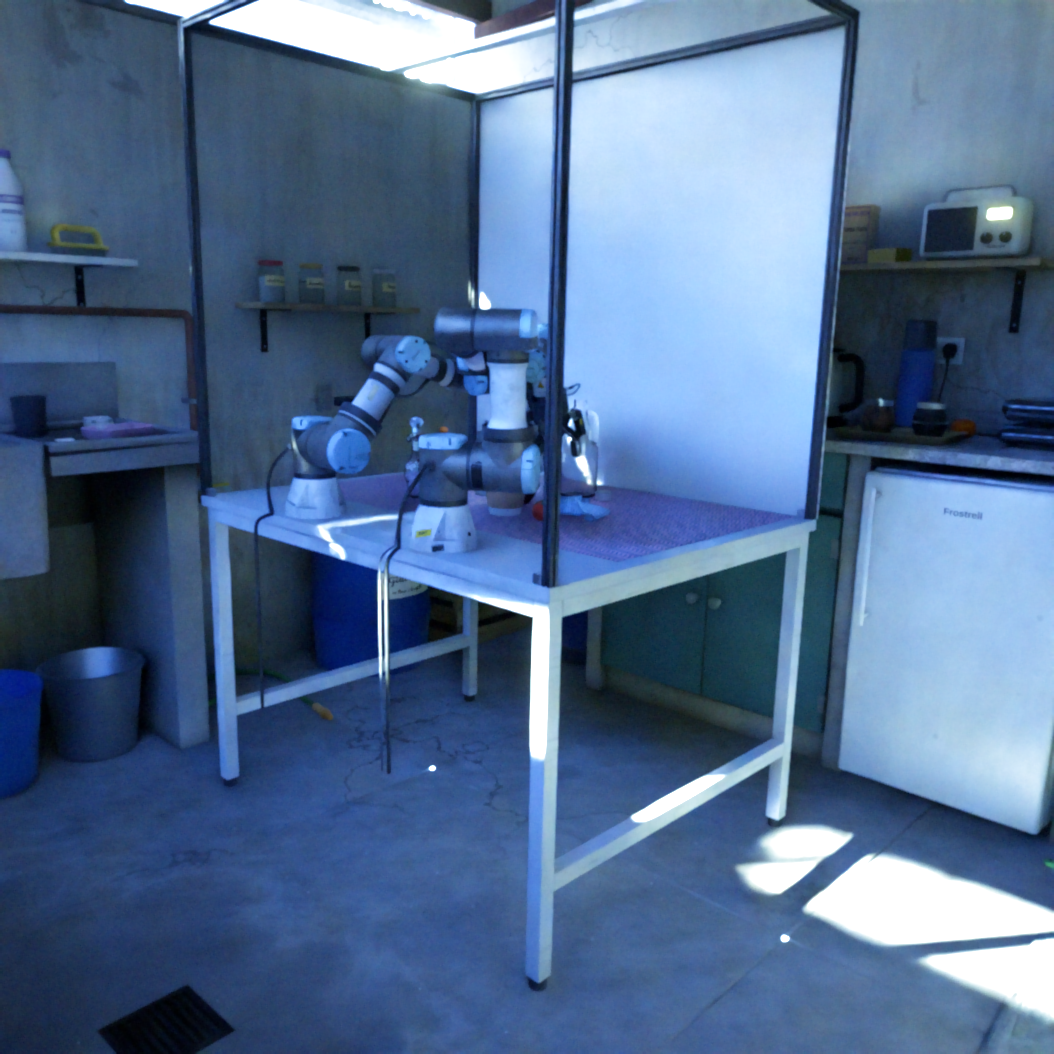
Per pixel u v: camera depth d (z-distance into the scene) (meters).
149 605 2.608
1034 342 2.534
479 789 2.416
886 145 2.725
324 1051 1.533
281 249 3.117
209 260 2.944
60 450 2.188
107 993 1.655
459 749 2.643
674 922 1.887
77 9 2.564
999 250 2.438
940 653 2.252
